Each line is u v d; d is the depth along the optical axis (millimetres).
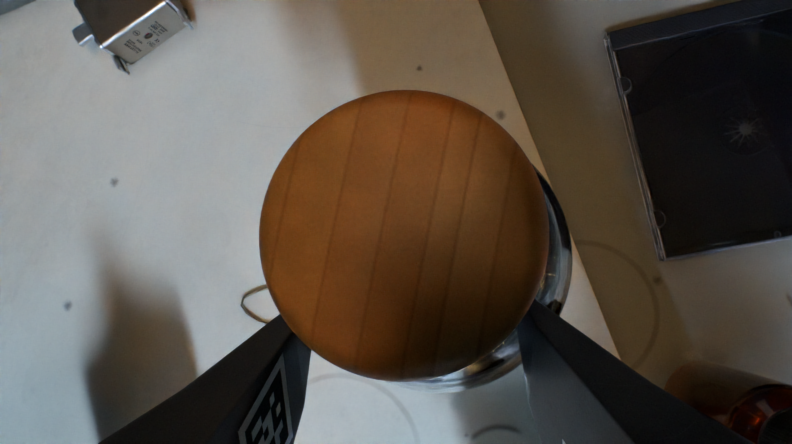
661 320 345
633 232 354
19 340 370
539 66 376
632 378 89
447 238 91
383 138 95
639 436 76
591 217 359
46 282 373
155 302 360
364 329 92
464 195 92
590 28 374
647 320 346
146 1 354
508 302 89
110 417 354
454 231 91
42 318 370
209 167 366
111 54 365
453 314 90
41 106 390
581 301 321
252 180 360
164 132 373
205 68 375
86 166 379
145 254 365
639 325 347
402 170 94
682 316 344
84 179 378
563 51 375
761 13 350
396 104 96
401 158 94
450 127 94
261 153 361
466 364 91
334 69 361
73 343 364
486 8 386
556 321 109
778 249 340
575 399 92
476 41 349
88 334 364
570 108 369
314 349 95
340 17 365
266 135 362
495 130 94
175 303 357
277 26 371
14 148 389
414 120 95
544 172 333
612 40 361
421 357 90
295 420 112
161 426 80
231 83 371
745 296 340
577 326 320
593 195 360
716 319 341
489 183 92
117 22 355
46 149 385
